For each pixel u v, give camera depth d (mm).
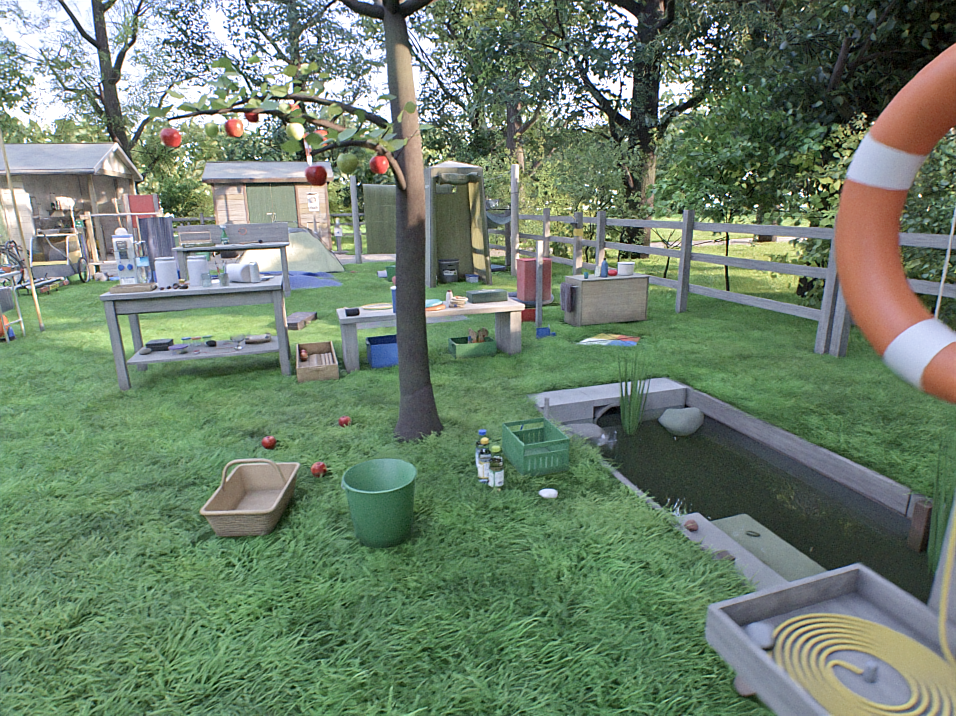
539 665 1557
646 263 10968
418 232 2861
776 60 6661
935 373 896
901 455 2743
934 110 874
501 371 4256
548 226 9681
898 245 1004
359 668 1571
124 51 17139
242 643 1659
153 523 2307
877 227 993
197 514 2365
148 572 1982
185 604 1825
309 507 2412
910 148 926
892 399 3538
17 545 2159
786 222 30512
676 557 2041
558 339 5235
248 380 4249
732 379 3963
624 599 1789
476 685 1498
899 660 1016
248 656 1615
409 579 1910
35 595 1858
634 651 1607
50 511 2362
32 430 3295
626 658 1567
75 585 1907
